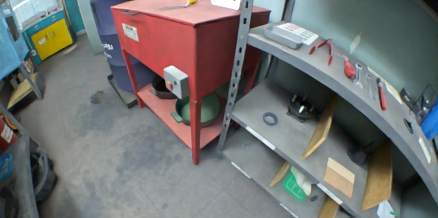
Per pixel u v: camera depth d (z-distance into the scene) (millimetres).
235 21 477
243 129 1078
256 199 881
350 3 323
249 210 838
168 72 548
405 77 240
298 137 602
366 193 364
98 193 891
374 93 265
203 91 595
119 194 903
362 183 411
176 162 1071
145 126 1278
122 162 1060
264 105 729
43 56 2434
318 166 504
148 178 990
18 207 510
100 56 2205
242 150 971
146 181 975
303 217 652
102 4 826
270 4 616
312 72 333
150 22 528
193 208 863
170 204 879
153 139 1196
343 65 349
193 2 570
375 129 452
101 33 1026
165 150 1134
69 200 823
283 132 623
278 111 703
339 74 307
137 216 816
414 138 148
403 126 181
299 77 722
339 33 439
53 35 2371
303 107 589
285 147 574
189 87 571
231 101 650
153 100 1212
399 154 334
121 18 715
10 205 497
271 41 400
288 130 629
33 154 898
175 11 479
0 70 893
